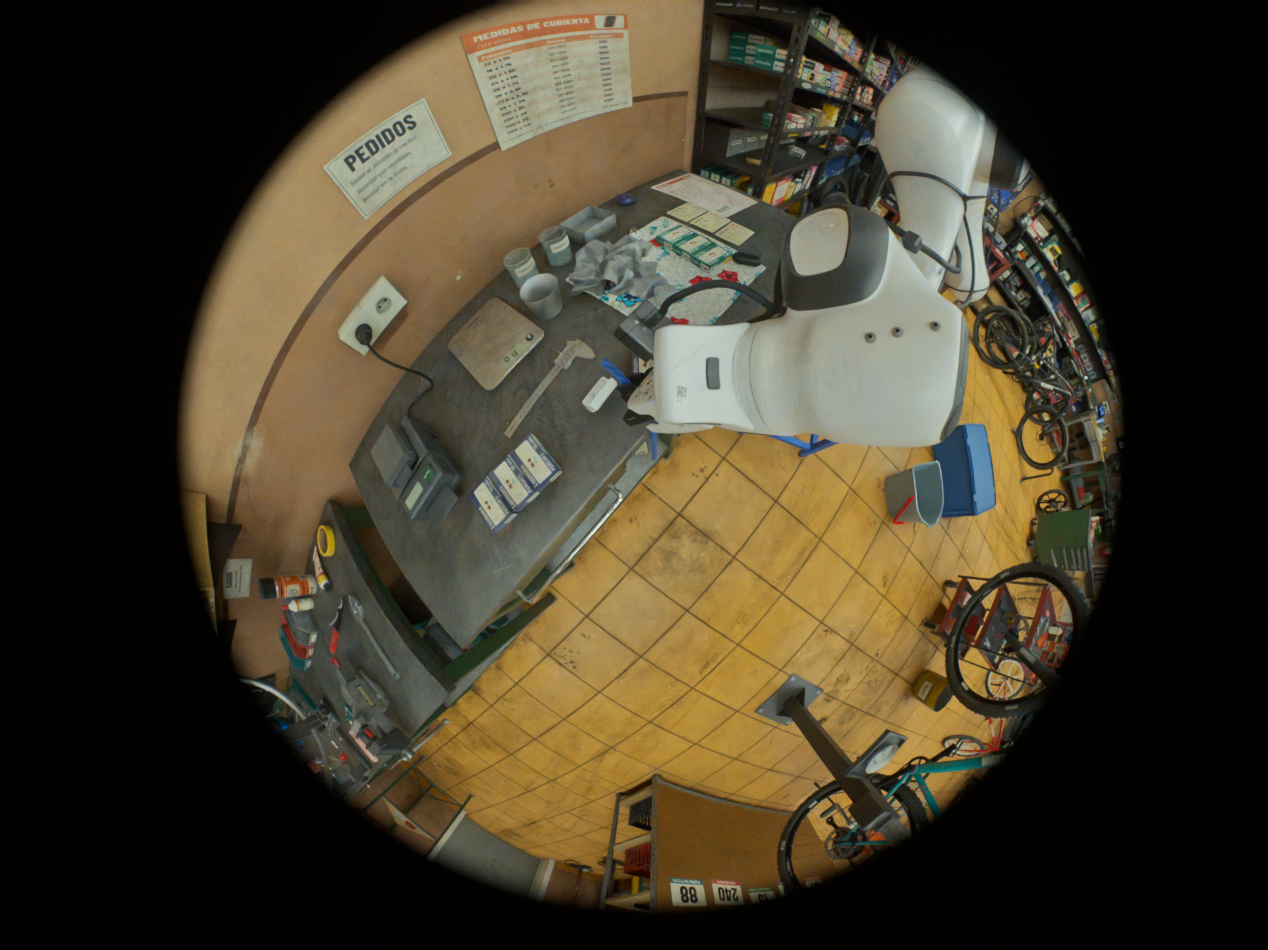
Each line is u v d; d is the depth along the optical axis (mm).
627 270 561
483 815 650
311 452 363
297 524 357
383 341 438
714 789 859
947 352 73
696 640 1160
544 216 570
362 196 179
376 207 219
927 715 816
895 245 98
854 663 1062
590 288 560
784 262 146
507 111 241
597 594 1221
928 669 958
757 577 1224
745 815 646
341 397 399
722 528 1283
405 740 257
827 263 117
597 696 1083
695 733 1010
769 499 1307
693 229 617
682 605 1204
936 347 77
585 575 1242
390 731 249
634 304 556
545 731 1007
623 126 447
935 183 84
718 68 332
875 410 110
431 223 348
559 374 526
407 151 179
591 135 425
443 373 538
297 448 317
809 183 1001
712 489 1324
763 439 1373
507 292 584
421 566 442
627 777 912
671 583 1230
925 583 1139
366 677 320
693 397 176
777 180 772
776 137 464
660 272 577
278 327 173
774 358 156
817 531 1263
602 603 1211
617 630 1178
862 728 902
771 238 620
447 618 419
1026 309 1051
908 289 91
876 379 104
